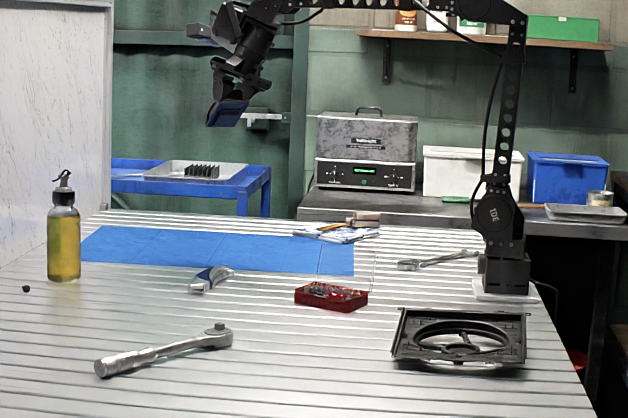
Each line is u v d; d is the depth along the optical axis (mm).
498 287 1852
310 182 3229
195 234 2343
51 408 1246
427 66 3261
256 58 1934
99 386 1336
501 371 1449
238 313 1710
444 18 3099
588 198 2855
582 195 2956
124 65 3713
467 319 1596
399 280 1977
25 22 1997
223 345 1520
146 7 3654
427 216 2728
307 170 3377
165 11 3656
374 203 2877
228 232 2380
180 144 3724
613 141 3210
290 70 3621
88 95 2447
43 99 2136
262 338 1576
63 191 1841
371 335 1611
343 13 3270
